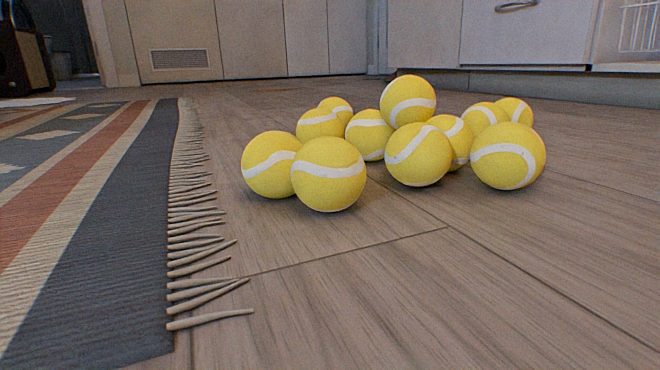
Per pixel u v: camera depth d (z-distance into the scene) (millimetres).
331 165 282
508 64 1107
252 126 749
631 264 224
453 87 1401
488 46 1143
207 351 167
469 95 1198
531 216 295
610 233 263
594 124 657
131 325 179
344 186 286
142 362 162
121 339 170
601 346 163
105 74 2270
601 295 197
